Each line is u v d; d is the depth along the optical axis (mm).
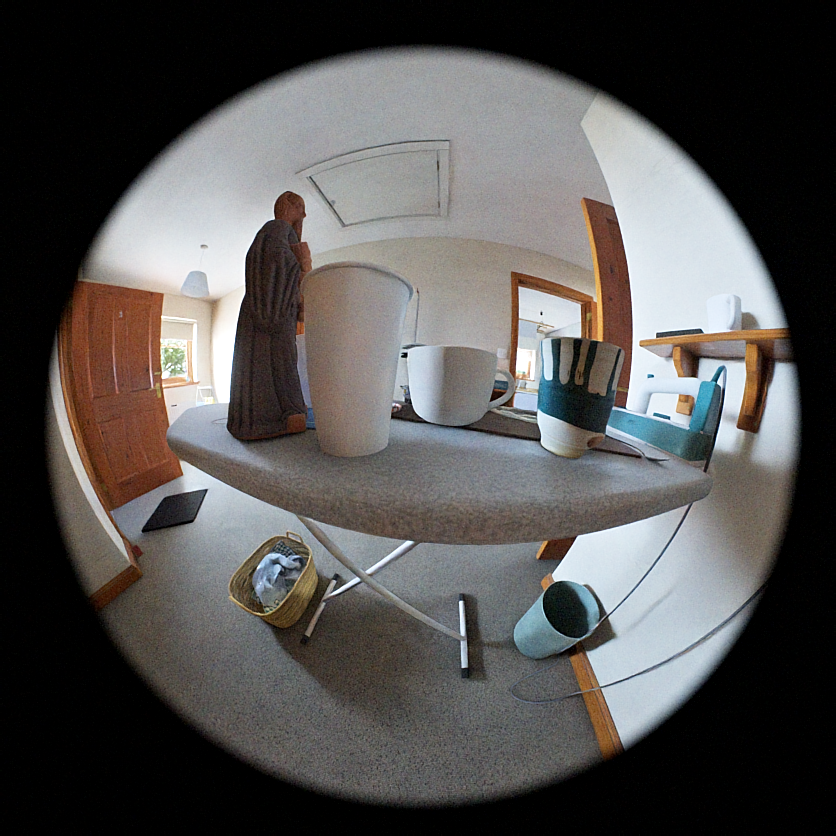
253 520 894
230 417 119
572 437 119
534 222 802
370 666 326
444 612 575
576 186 356
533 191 525
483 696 219
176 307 953
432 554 914
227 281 1221
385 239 1268
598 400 100
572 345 101
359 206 806
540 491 89
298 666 254
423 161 450
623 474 97
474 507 82
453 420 195
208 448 102
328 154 320
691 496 60
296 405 166
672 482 71
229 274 1117
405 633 475
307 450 127
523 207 690
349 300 87
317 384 106
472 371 172
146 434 616
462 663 342
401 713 176
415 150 372
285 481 88
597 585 348
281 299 112
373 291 91
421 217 966
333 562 780
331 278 81
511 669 295
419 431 195
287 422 151
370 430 124
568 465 120
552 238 903
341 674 275
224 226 506
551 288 1245
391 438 168
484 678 282
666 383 154
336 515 85
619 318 437
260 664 201
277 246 86
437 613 570
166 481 799
